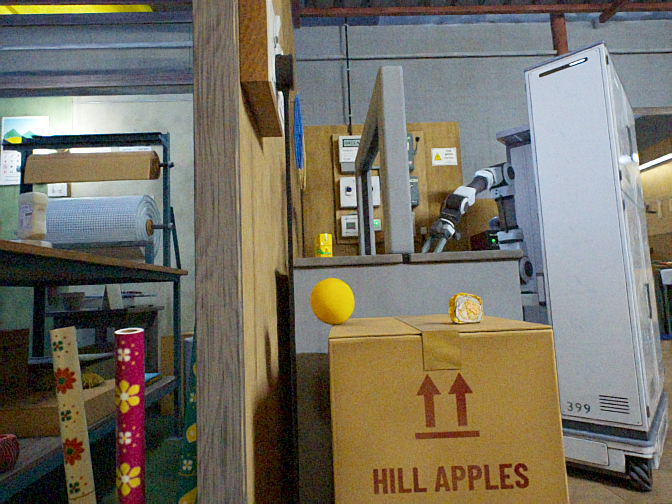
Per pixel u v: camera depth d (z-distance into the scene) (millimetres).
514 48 2966
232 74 532
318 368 935
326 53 2909
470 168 2863
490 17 2982
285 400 1105
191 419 672
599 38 2998
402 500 525
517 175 2258
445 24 2966
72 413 612
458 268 970
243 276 571
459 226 2771
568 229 1417
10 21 2845
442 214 1500
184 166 2746
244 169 614
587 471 1422
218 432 486
